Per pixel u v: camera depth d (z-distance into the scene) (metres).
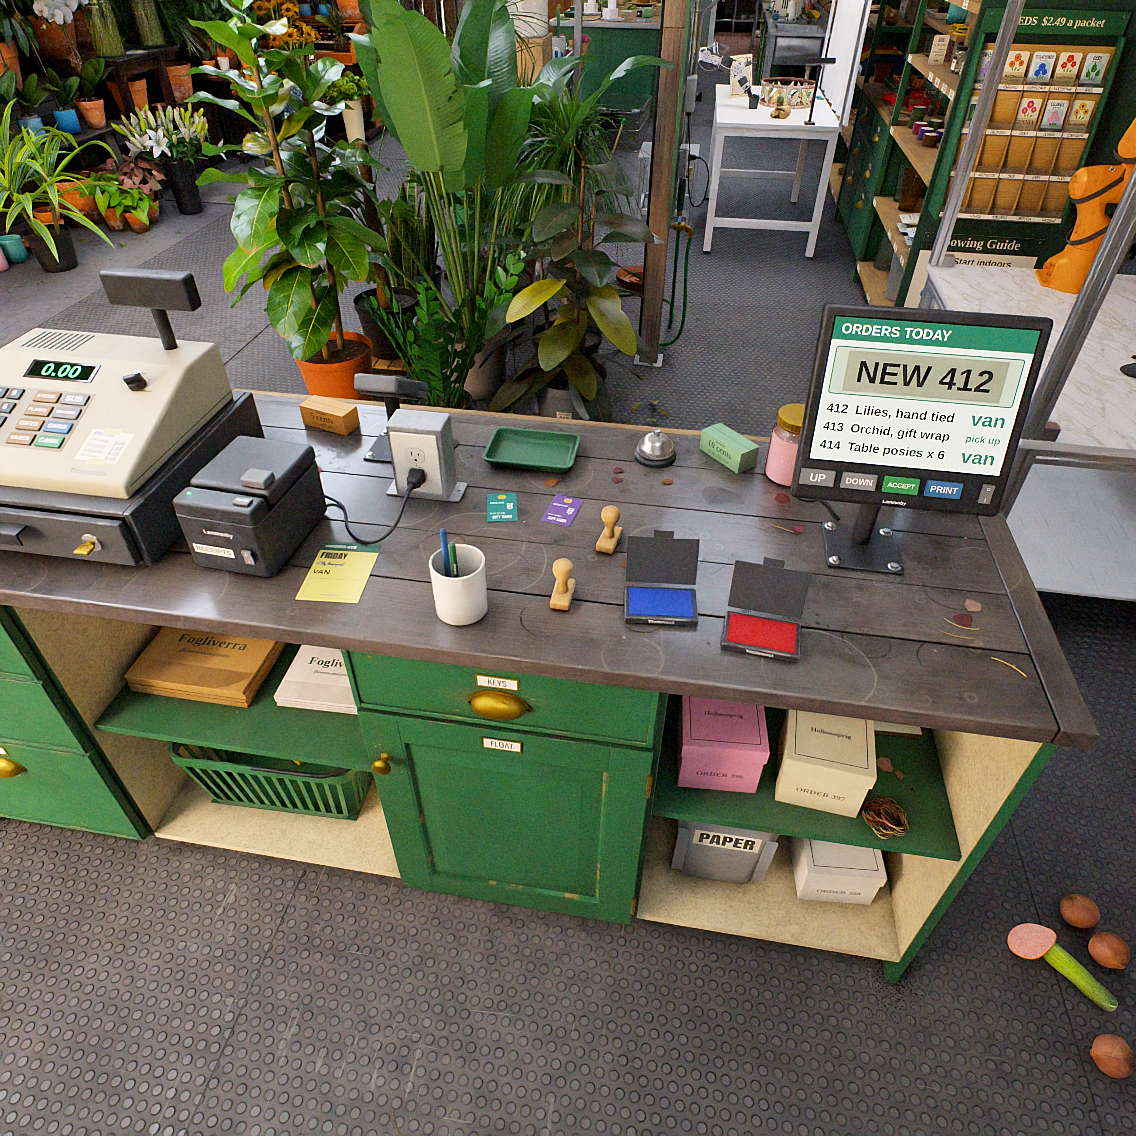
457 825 1.502
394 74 2.591
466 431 1.609
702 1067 1.535
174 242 5.259
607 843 1.451
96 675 1.541
